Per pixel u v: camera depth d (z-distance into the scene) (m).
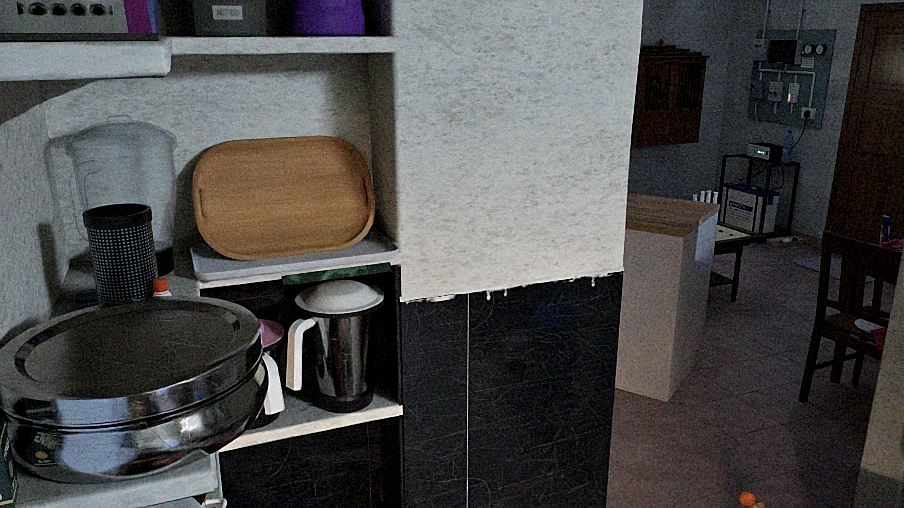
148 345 0.608
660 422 3.471
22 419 0.524
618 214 1.251
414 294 1.142
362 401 1.169
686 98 6.814
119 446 0.525
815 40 6.038
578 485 1.392
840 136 5.939
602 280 1.274
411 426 1.206
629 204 3.885
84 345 0.608
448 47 1.050
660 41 6.545
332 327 1.098
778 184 6.607
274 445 1.263
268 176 1.104
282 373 1.230
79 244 1.054
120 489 0.536
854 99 5.784
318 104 1.129
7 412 0.533
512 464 1.314
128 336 0.626
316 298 1.114
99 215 0.823
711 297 5.109
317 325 1.103
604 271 1.270
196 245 1.093
